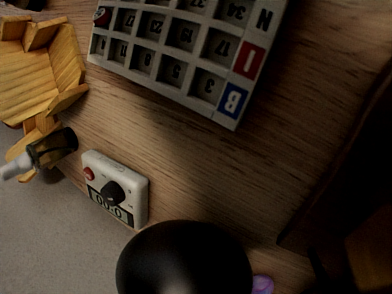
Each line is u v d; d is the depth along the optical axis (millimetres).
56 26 172
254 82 108
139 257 123
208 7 101
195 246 125
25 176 238
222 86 126
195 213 190
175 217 207
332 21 78
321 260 123
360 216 95
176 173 181
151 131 176
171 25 119
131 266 120
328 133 106
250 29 96
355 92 87
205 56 123
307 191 127
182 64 133
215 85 128
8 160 245
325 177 109
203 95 135
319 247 120
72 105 224
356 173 90
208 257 118
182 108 152
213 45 118
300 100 109
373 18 70
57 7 177
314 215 115
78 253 225
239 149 142
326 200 107
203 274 108
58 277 184
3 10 246
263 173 140
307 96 106
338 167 97
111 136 206
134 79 148
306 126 113
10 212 229
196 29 118
